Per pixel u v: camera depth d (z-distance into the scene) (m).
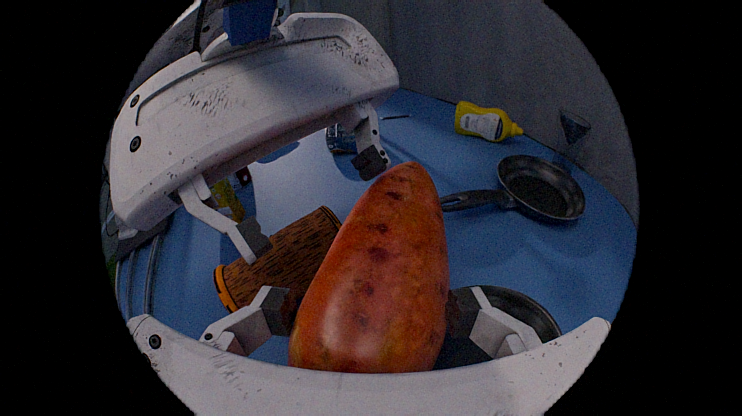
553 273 0.249
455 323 0.085
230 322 0.069
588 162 0.416
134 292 0.258
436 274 0.105
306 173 0.505
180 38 0.071
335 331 0.081
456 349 0.202
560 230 0.304
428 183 0.147
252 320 0.076
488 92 0.659
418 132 0.621
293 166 0.538
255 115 0.091
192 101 0.075
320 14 0.112
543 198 0.361
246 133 0.089
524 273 0.261
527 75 0.492
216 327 0.064
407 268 0.098
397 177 0.142
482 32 0.537
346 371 0.073
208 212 0.081
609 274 0.207
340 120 0.148
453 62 0.735
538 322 0.185
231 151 0.086
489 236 0.319
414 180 0.141
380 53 0.141
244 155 0.113
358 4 1.098
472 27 0.552
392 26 0.904
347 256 0.104
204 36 0.083
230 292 0.200
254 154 0.116
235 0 0.053
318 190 0.449
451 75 0.779
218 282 0.198
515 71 0.520
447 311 0.095
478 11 0.489
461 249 0.309
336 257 0.106
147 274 0.278
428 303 0.094
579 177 0.409
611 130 0.284
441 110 0.766
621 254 0.218
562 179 0.371
